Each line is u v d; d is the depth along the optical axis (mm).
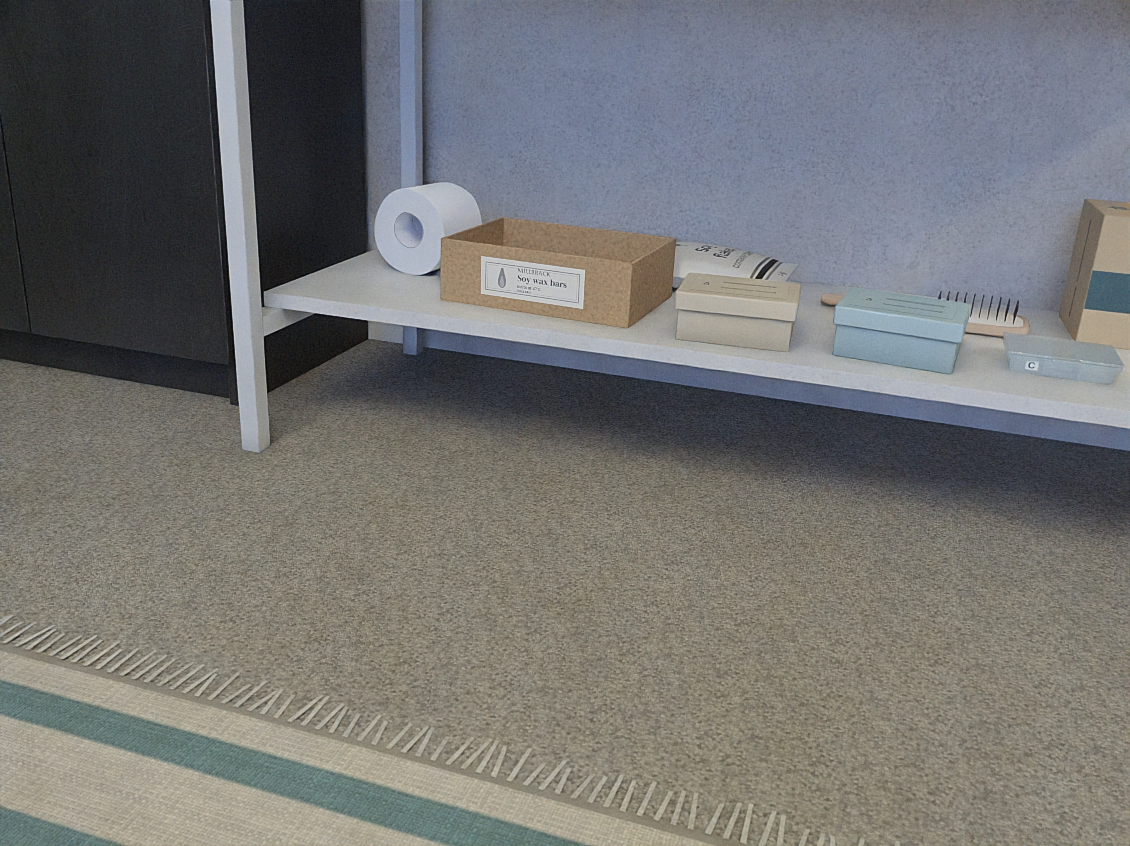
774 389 1511
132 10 1217
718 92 1412
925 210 1378
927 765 764
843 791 734
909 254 1403
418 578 986
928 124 1342
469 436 1325
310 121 1434
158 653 852
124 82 1254
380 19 1528
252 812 685
